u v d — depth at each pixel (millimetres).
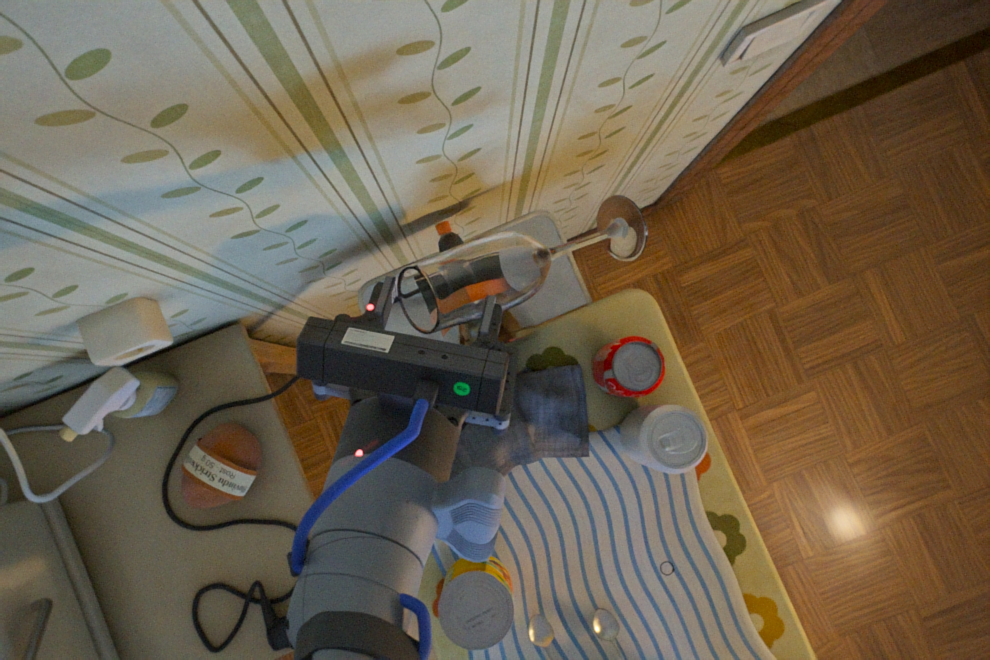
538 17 622
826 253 1951
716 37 862
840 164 1962
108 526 1221
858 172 1961
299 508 1224
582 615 1042
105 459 1128
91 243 700
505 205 1233
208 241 818
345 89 603
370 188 865
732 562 1046
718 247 1951
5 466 1225
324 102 610
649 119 1085
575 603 1042
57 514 1188
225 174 668
